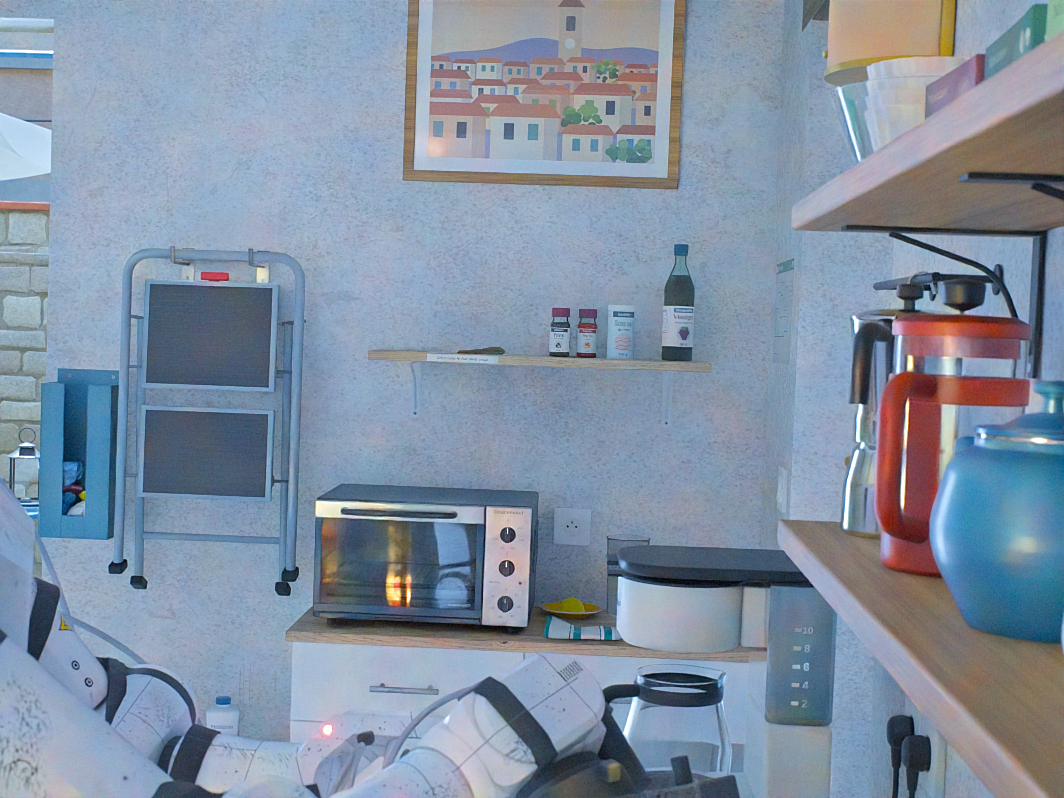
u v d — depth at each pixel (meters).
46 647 1.250
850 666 2.952
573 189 3.412
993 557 0.865
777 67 3.380
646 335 3.420
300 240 3.445
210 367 3.328
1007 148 0.773
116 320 3.473
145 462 3.341
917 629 0.901
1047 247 1.313
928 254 1.789
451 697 1.213
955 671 0.789
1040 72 0.619
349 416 3.458
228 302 3.328
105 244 3.466
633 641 1.826
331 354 3.454
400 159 3.427
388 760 1.193
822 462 2.937
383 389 3.452
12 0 3.450
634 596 1.818
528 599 3.090
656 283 3.414
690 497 3.432
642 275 3.414
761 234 3.398
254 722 3.500
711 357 3.415
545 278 3.424
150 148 3.451
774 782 1.784
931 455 1.099
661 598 1.795
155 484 3.340
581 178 3.393
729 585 1.807
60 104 3.456
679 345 3.280
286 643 3.489
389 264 3.439
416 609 3.099
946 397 1.093
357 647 3.074
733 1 3.378
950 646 0.854
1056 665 0.813
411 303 3.440
